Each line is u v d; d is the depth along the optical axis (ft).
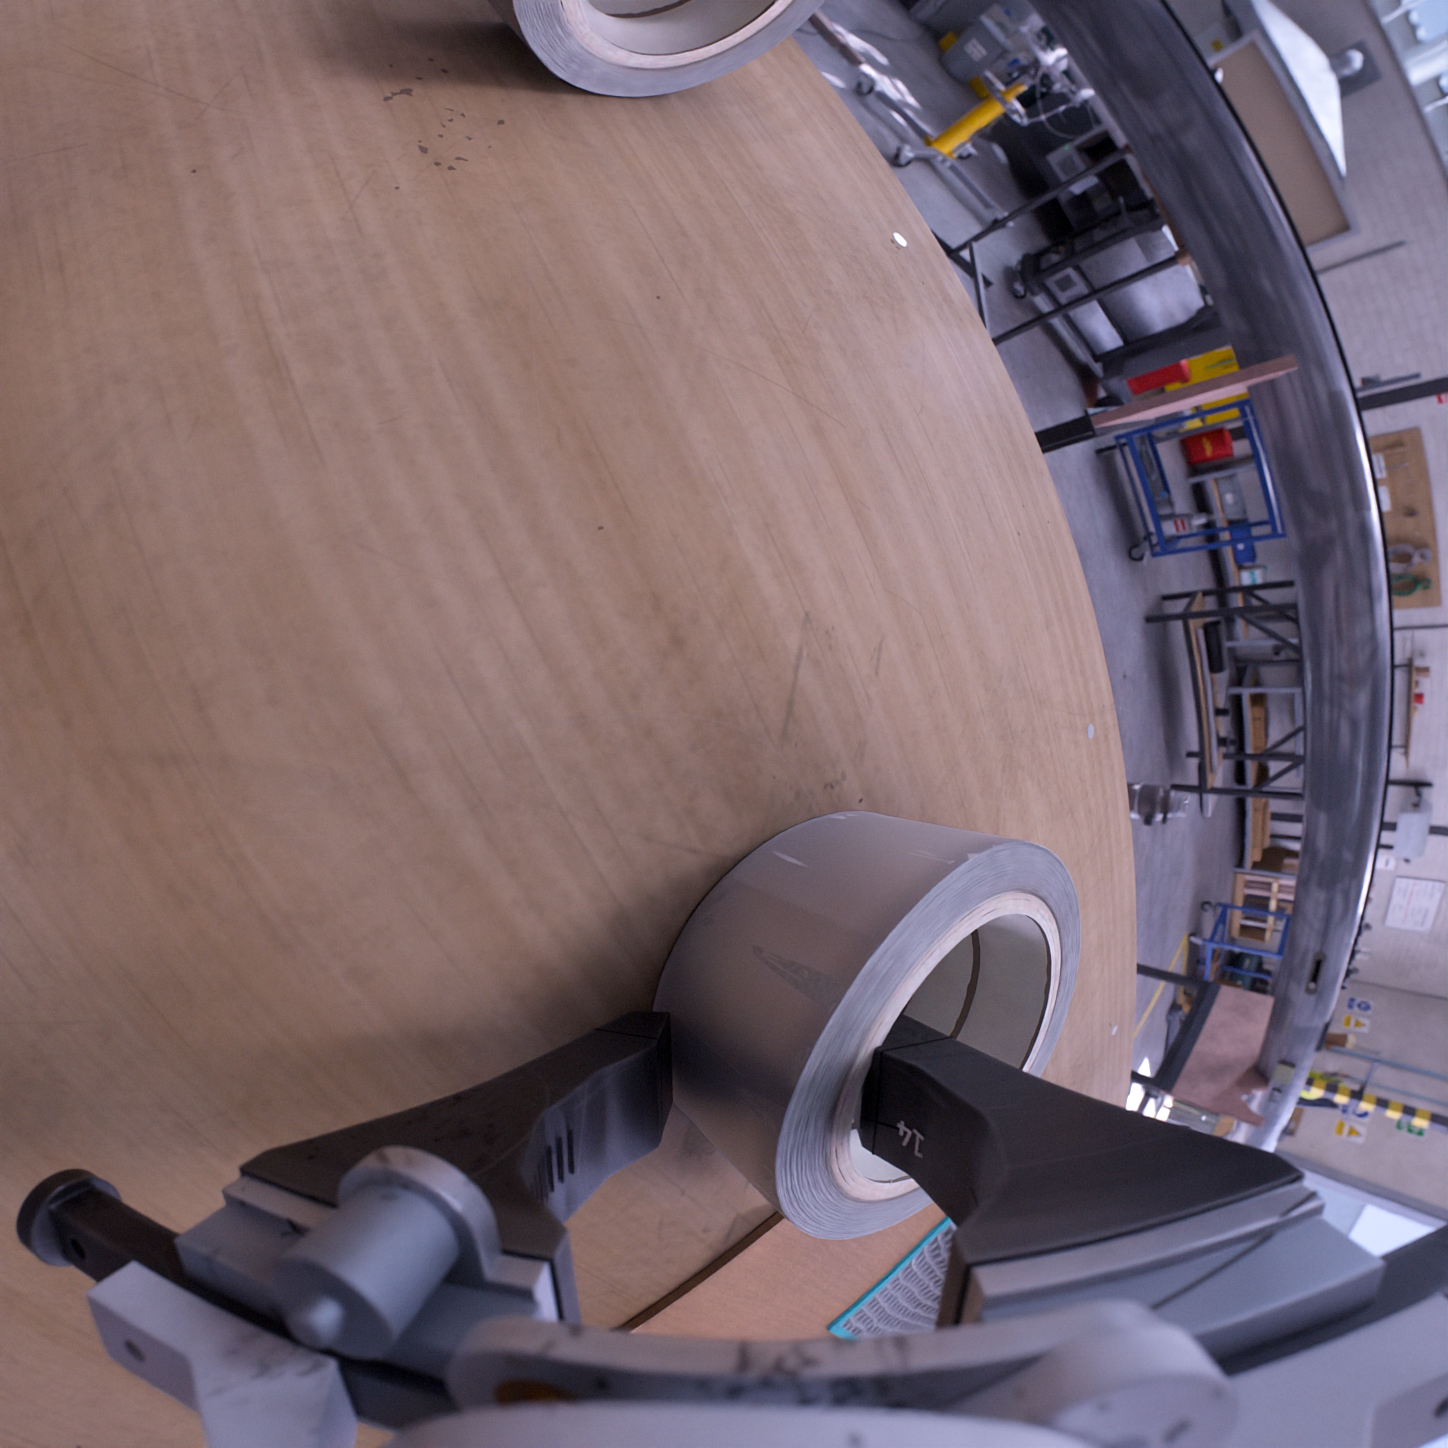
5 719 0.194
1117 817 0.849
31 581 0.199
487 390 0.337
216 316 0.239
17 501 0.189
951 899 0.320
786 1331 0.482
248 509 0.267
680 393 0.412
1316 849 3.107
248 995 0.263
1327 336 1.764
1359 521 2.114
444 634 0.331
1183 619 7.826
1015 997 0.428
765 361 0.455
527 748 0.359
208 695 0.260
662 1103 0.314
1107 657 7.366
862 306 0.527
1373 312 6.295
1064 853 0.735
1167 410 3.033
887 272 0.556
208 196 0.216
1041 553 0.695
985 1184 0.176
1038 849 0.376
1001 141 7.893
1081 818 0.762
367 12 0.232
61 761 0.213
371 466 0.303
